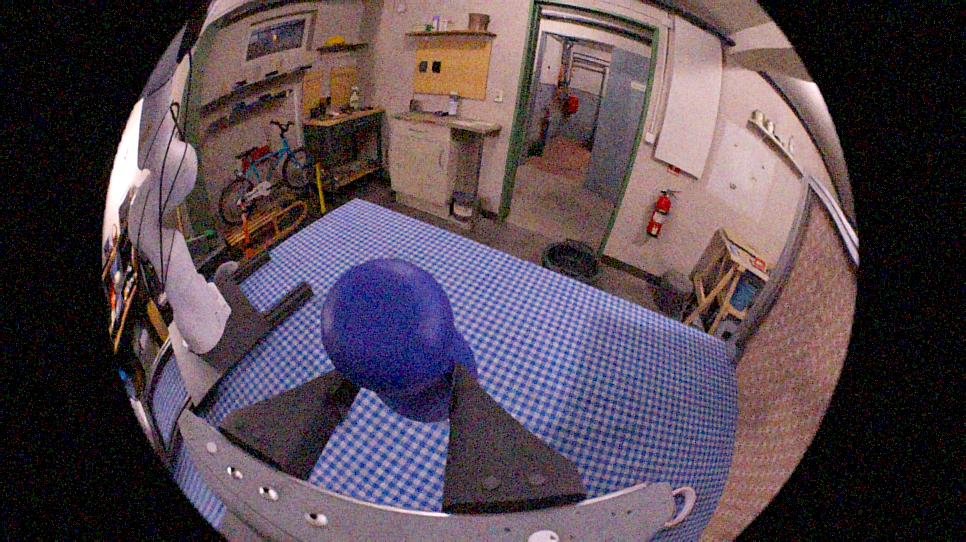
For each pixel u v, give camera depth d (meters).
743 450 0.243
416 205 2.649
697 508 0.198
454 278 0.673
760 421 0.246
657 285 2.146
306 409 0.074
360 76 2.400
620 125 2.913
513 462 0.060
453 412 0.086
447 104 2.212
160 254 0.194
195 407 0.225
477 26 1.581
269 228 2.182
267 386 0.374
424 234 0.799
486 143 2.259
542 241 2.459
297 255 0.665
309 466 0.060
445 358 0.083
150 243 0.169
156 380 0.169
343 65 2.206
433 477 0.325
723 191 1.482
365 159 2.962
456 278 0.674
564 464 0.057
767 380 0.304
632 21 1.194
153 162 0.113
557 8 2.306
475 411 0.085
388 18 1.900
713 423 0.372
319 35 1.707
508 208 2.692
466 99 2.117
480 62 1.868
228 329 0.401
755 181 1.258
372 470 0.315
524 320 0.595
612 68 2.588
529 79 1.958
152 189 0.144
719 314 1.565
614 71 2.595
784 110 0.657
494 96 1.990
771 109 0.809
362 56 2.253
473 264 0.721
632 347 0.554
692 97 1.260
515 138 2.174
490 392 0.457
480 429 0.075
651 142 1.608
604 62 4.824
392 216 0.857
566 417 0.425
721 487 0.211
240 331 0.408
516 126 2.094
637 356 0.535
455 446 0.068
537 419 0.421
